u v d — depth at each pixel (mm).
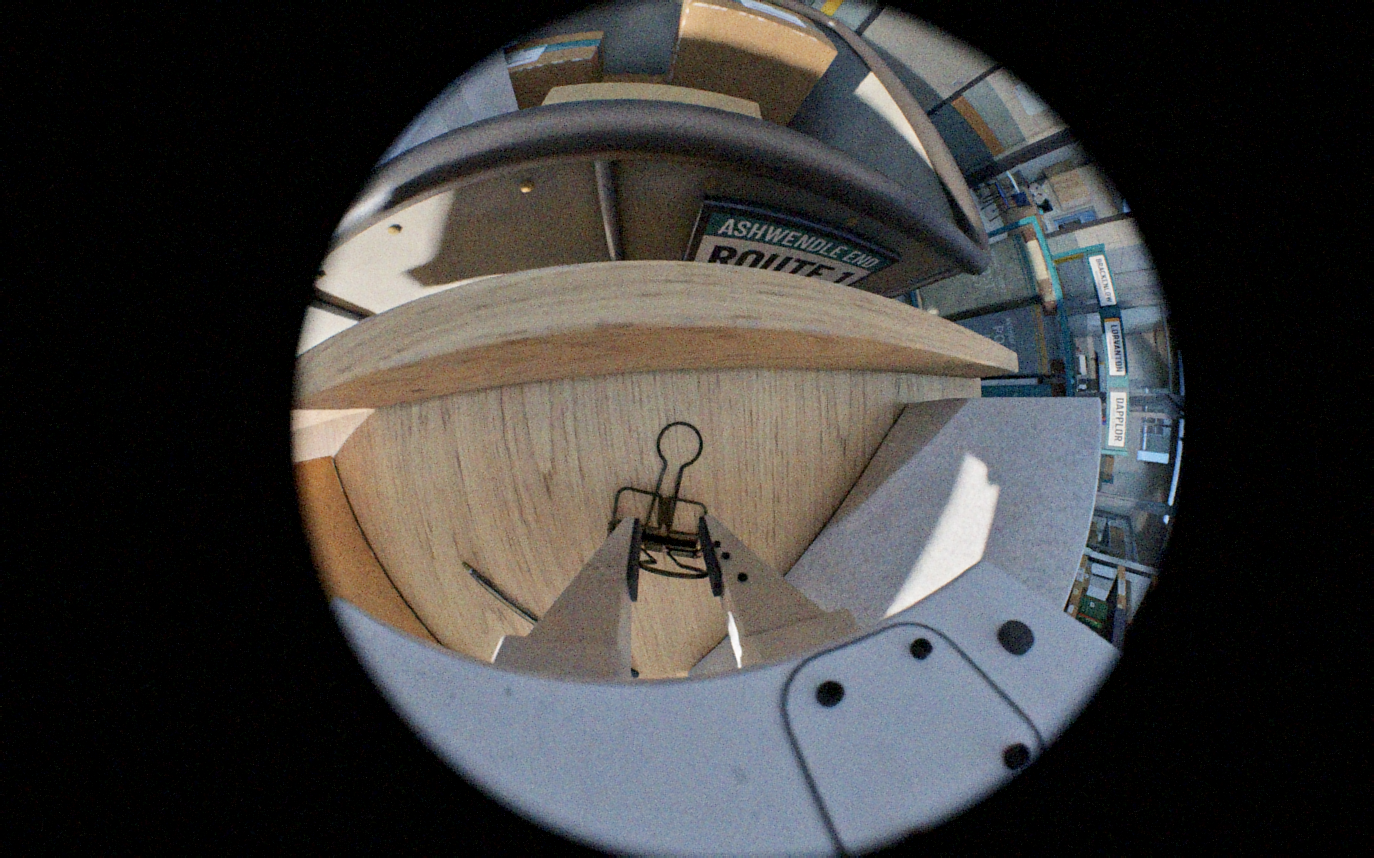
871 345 84
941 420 138
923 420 152
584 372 99
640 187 103
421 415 76
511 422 98
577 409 109
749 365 127
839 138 273
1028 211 2086
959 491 100
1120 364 403
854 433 164
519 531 100
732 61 140
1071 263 802
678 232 153
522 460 100
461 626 80
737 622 51
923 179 185
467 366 51
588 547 113
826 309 69
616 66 192
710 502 134
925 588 82
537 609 102
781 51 121
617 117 51
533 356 60
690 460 129
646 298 53
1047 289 559
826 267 182
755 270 61
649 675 126
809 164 83
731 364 120
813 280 67
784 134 71
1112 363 449
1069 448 59
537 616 102
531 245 123
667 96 144
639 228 141
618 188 100
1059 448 63
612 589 53
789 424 146
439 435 82
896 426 170
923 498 115
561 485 108
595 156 65
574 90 106
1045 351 645
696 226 128
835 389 156
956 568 77
